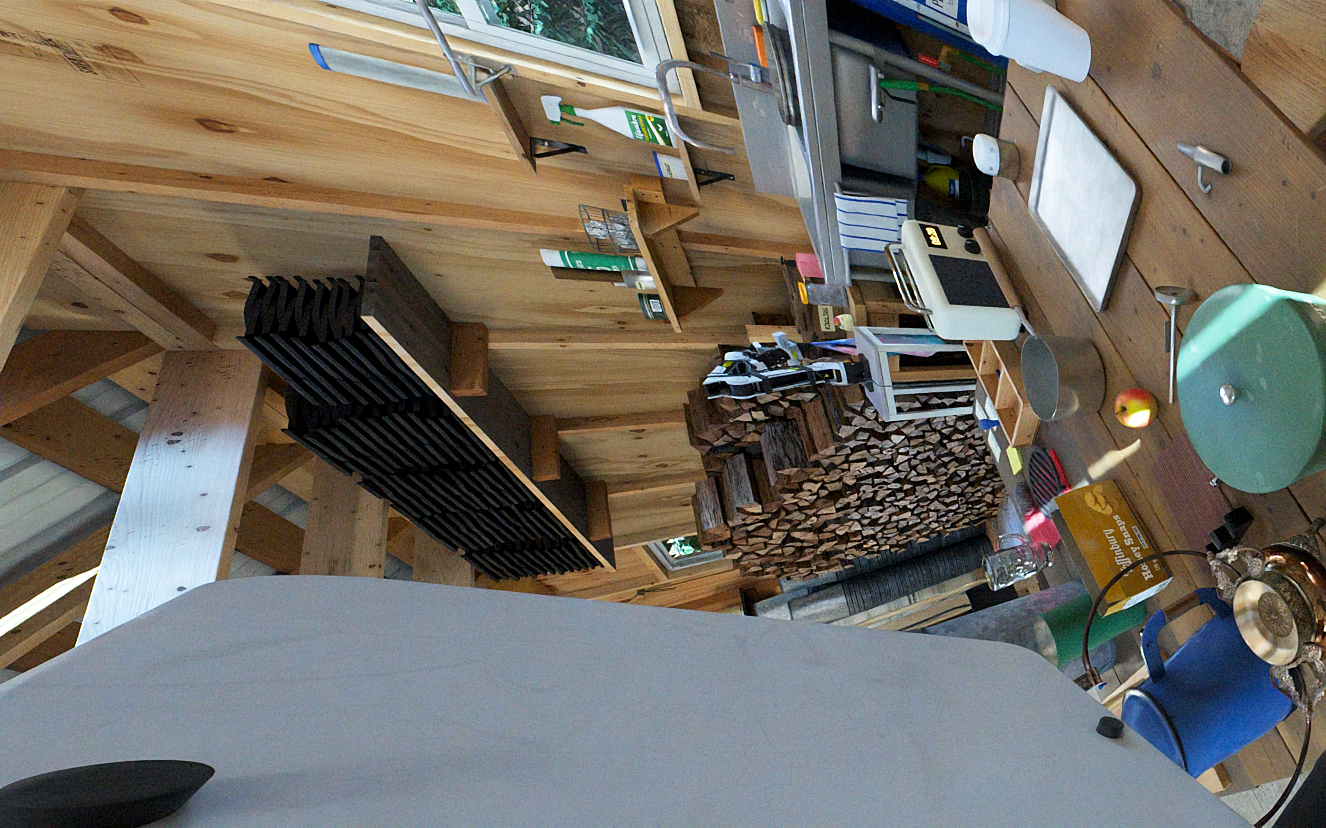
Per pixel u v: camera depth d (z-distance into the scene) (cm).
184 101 123.0
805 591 360.2
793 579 305.7
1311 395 35.2
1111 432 75.7
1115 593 63.7
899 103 156.5
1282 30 74.9
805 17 127.8
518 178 162.9
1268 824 197.6
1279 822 20.8
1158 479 67.8
